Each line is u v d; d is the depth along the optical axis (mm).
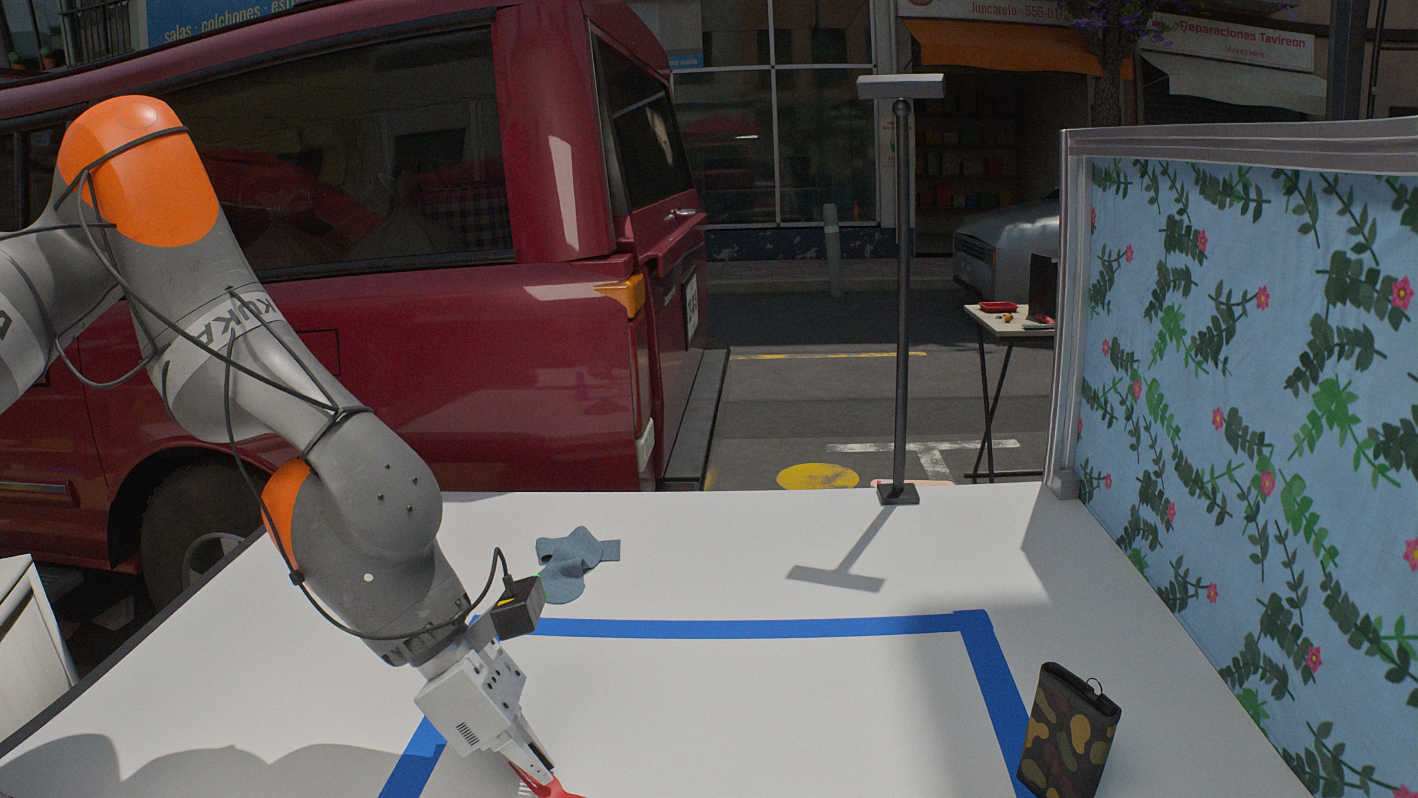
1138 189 919
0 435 1550
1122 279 995
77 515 1614
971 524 1122
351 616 597
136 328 557
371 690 780
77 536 1638
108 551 1623
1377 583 473
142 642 825
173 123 557
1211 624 740
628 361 1412
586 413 1428
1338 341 531
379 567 586
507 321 1390
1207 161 676
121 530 1671
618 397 1425
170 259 546
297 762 654
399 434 1450
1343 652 505
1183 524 826
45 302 482
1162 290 876
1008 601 913
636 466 1465
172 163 545
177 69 1419
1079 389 1164
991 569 992
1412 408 443
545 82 1368
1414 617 433
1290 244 594
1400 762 437
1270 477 642
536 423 1430
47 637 1266
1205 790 554
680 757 689
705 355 2812
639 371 1443
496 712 587
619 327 1400
